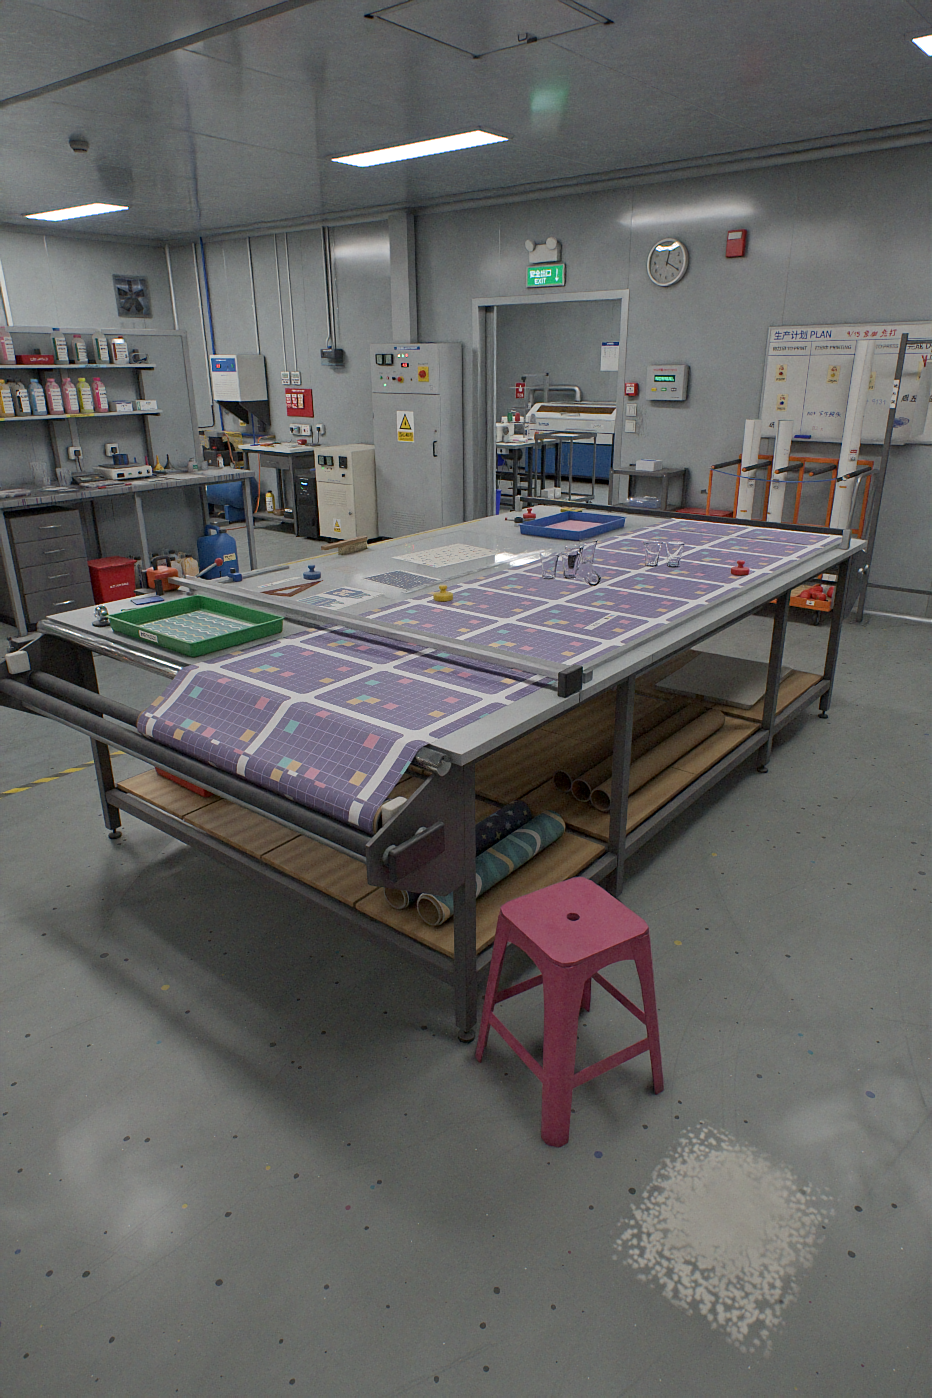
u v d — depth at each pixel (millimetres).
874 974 2613
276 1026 2430
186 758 2341
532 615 3027
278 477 9554
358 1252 1824
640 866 3164
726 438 6455
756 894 2997
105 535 6829
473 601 3207
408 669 2517
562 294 6944
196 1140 2085
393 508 8267
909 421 5680
